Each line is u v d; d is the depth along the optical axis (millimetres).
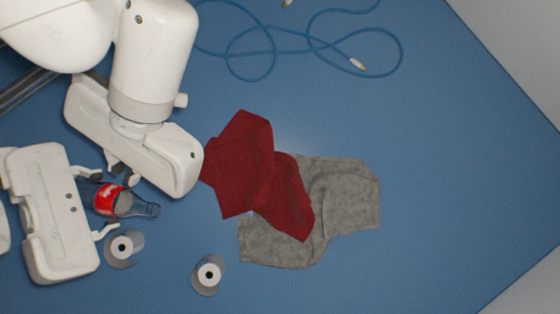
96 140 435
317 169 670
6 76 692
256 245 638
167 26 306
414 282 660
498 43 671
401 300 657
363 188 640
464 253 666
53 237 436
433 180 678
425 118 689
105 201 490
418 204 674
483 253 666
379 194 652
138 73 333
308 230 601
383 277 661
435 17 709
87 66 277
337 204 622
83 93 403
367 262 663
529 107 693
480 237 669
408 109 691
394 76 697
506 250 667
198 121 686
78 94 407
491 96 694
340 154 682
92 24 255
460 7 691
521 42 627
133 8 299
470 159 683
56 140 681
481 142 686
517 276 662
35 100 688
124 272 658
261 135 642
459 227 670
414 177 679
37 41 247
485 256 666
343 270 661
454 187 677
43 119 684
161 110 376
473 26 694
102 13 268
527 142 686
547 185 679
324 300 656
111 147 430
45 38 246
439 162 682
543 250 667
